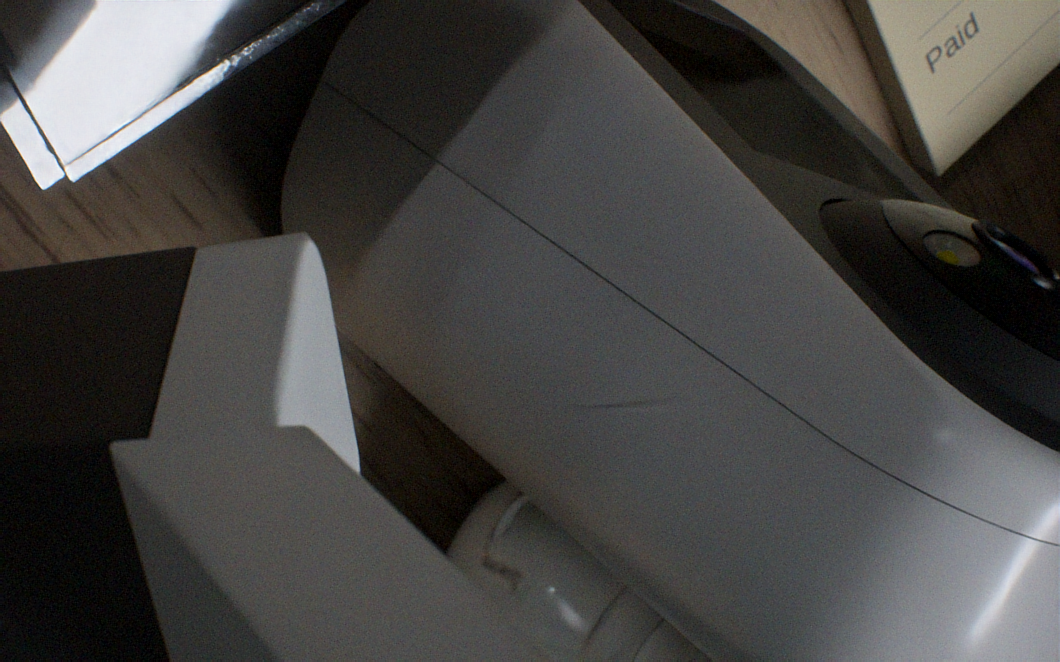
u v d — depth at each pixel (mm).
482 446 299
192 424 74
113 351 80
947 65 406
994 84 417
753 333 245
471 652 60
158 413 75
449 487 391
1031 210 456
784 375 240
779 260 247
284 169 338
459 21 301
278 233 343
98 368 79
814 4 390
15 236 315
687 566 251
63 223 319
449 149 297
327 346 89
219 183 332
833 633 233
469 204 291
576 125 277
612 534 267
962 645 232
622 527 263
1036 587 232
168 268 85
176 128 323
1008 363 244
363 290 313
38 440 75
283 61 329
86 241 322
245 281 83
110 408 76
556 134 279
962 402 229
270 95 330
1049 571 232
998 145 440
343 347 362
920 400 228
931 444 227
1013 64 417
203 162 329
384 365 324
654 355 257
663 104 270
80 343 80
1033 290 254
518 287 279
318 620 62
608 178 270
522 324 277
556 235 275
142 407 76
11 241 315
